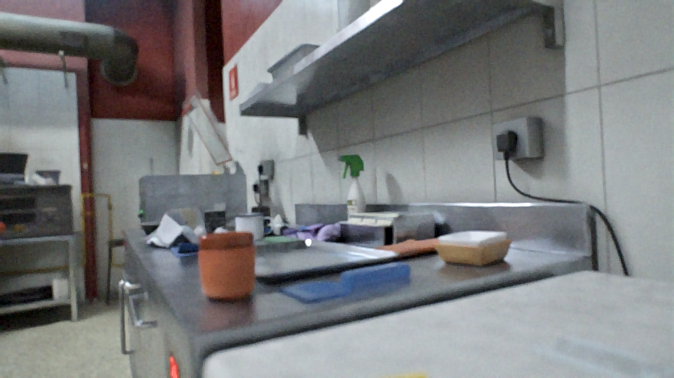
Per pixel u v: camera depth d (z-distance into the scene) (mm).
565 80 842
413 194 1269
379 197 1426
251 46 2553
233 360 395
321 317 510
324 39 1729
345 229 1209
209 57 5423
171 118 5175
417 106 1238
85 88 4393
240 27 2757
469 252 739
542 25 881
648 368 337
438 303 601
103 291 4756
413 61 1220
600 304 519
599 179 791
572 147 834
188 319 496
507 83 962
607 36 770
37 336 3289
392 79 1338
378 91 1408
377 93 1413
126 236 1866
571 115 834
